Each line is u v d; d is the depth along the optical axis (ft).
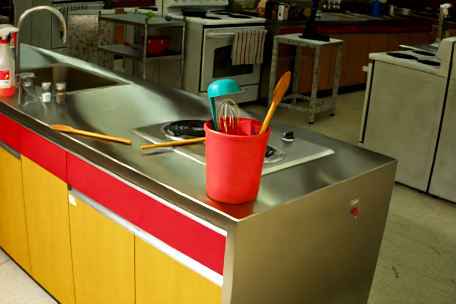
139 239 5.641
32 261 7.821
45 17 23.386
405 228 11.138
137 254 5.731
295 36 17.778
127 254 5.870
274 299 5.220
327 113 18.955
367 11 24.790
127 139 6.104
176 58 17.315
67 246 6.851
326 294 5.912
